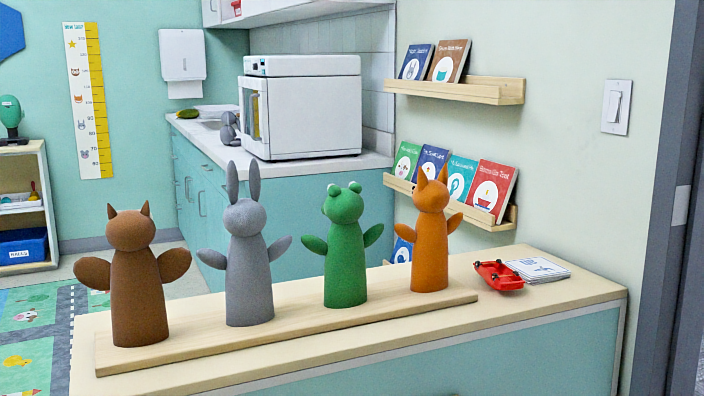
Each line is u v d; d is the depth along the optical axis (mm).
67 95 3723
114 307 964
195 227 3338
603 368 1287
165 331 1002
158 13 3831
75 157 3818
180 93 3938
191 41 3843
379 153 2318
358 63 2158
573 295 1223
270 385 964
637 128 1214
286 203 2100
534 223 1539
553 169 1454
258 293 1045
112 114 3851
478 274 1342
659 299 1192
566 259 1443
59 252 3900
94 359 946
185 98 4012
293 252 2152
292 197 2104
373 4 2144
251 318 1047
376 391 1055
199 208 2886
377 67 2279
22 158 3688
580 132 1359
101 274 958
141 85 3883
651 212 1189
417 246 1174
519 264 1354
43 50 3618
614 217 1292
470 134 1766
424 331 1069
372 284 1236
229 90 4118
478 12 1670
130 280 954
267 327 1045
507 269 1282
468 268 1380
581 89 1344
